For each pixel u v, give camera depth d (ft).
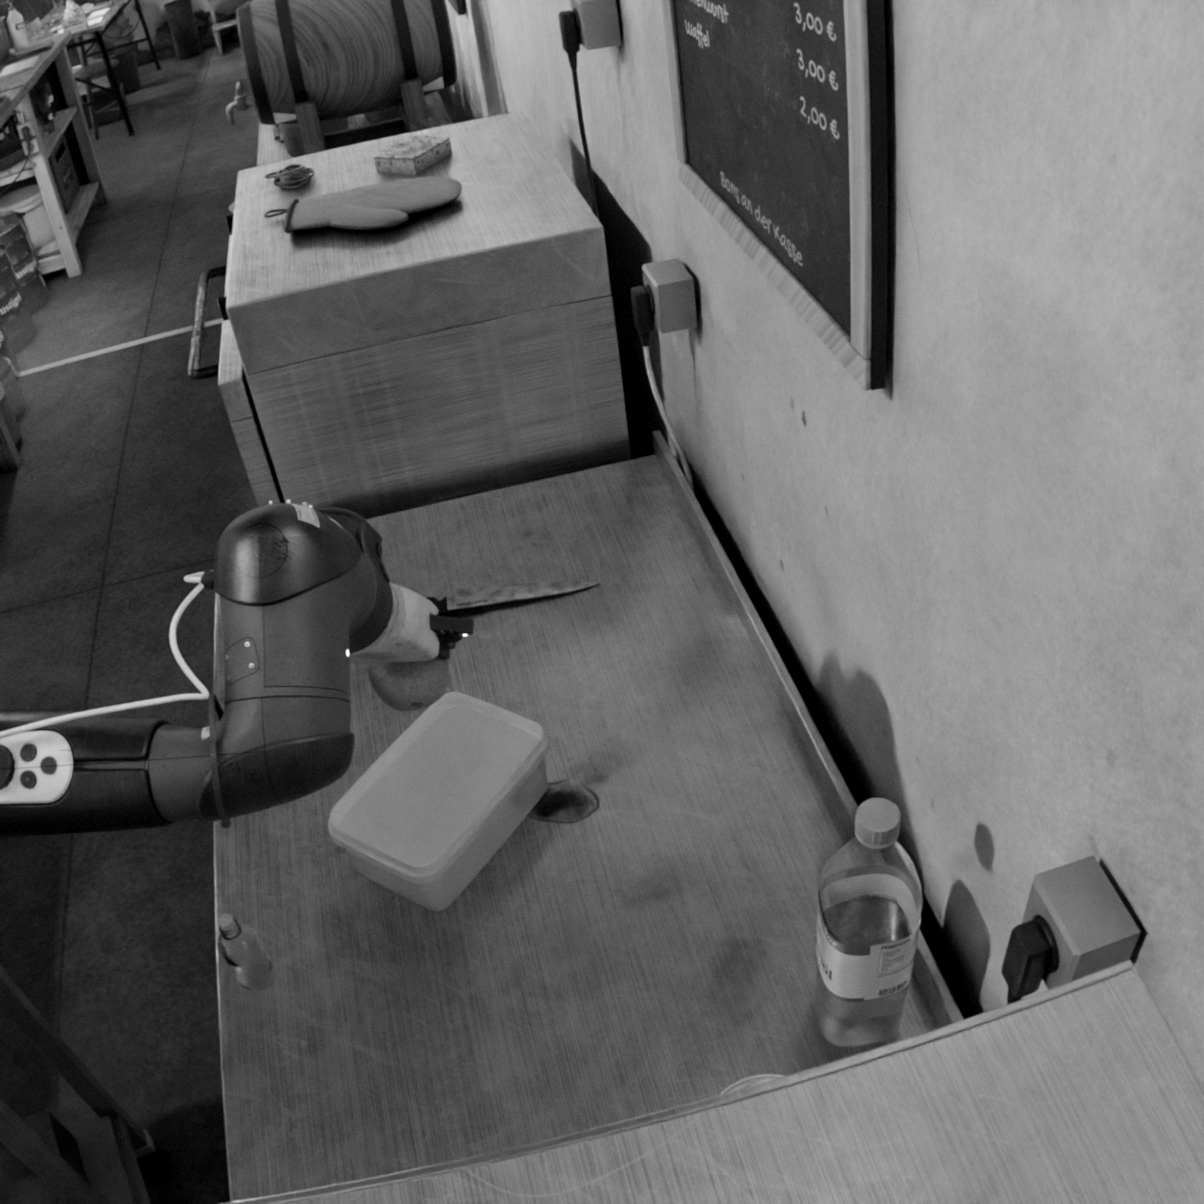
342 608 2.664
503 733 4.204
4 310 14.345
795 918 3.744
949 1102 1.492
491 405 5.584
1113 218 1.835
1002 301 2.304
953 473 2.768
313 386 5.314
